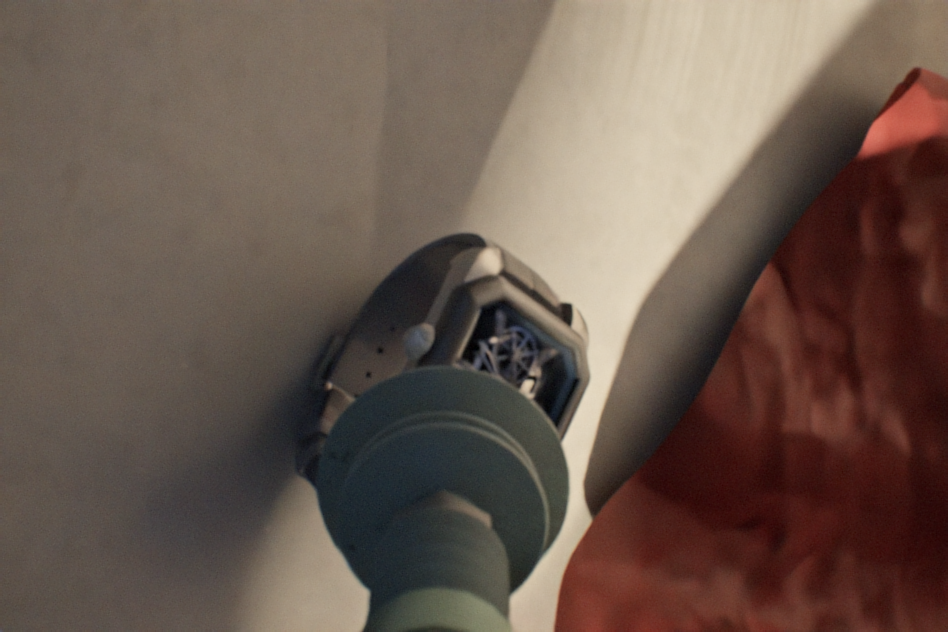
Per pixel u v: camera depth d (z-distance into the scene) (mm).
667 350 380
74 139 306
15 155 300
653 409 379
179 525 321
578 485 369
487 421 274
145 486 317
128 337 313
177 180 317
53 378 306
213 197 321
